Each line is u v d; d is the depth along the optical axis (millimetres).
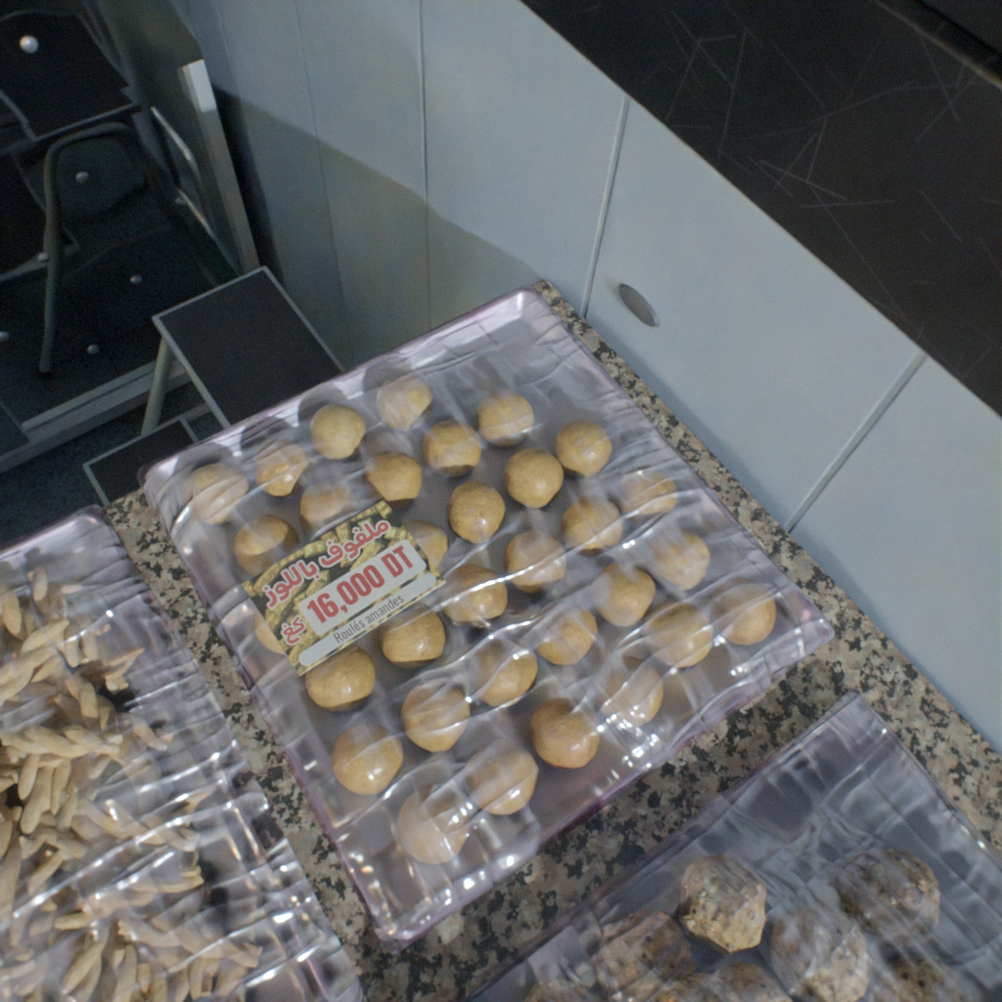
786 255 508
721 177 520
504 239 789
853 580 612
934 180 405
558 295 741
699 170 533
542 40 597
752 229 520
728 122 493
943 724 574
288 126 1128
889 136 413
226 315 1204
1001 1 354
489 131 716
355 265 1187
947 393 461
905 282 448
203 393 1143
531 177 698
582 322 728
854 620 607
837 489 576
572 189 658
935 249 423
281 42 1000
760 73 457
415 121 819
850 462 552
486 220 800
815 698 578
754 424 616
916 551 543
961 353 441
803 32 424
